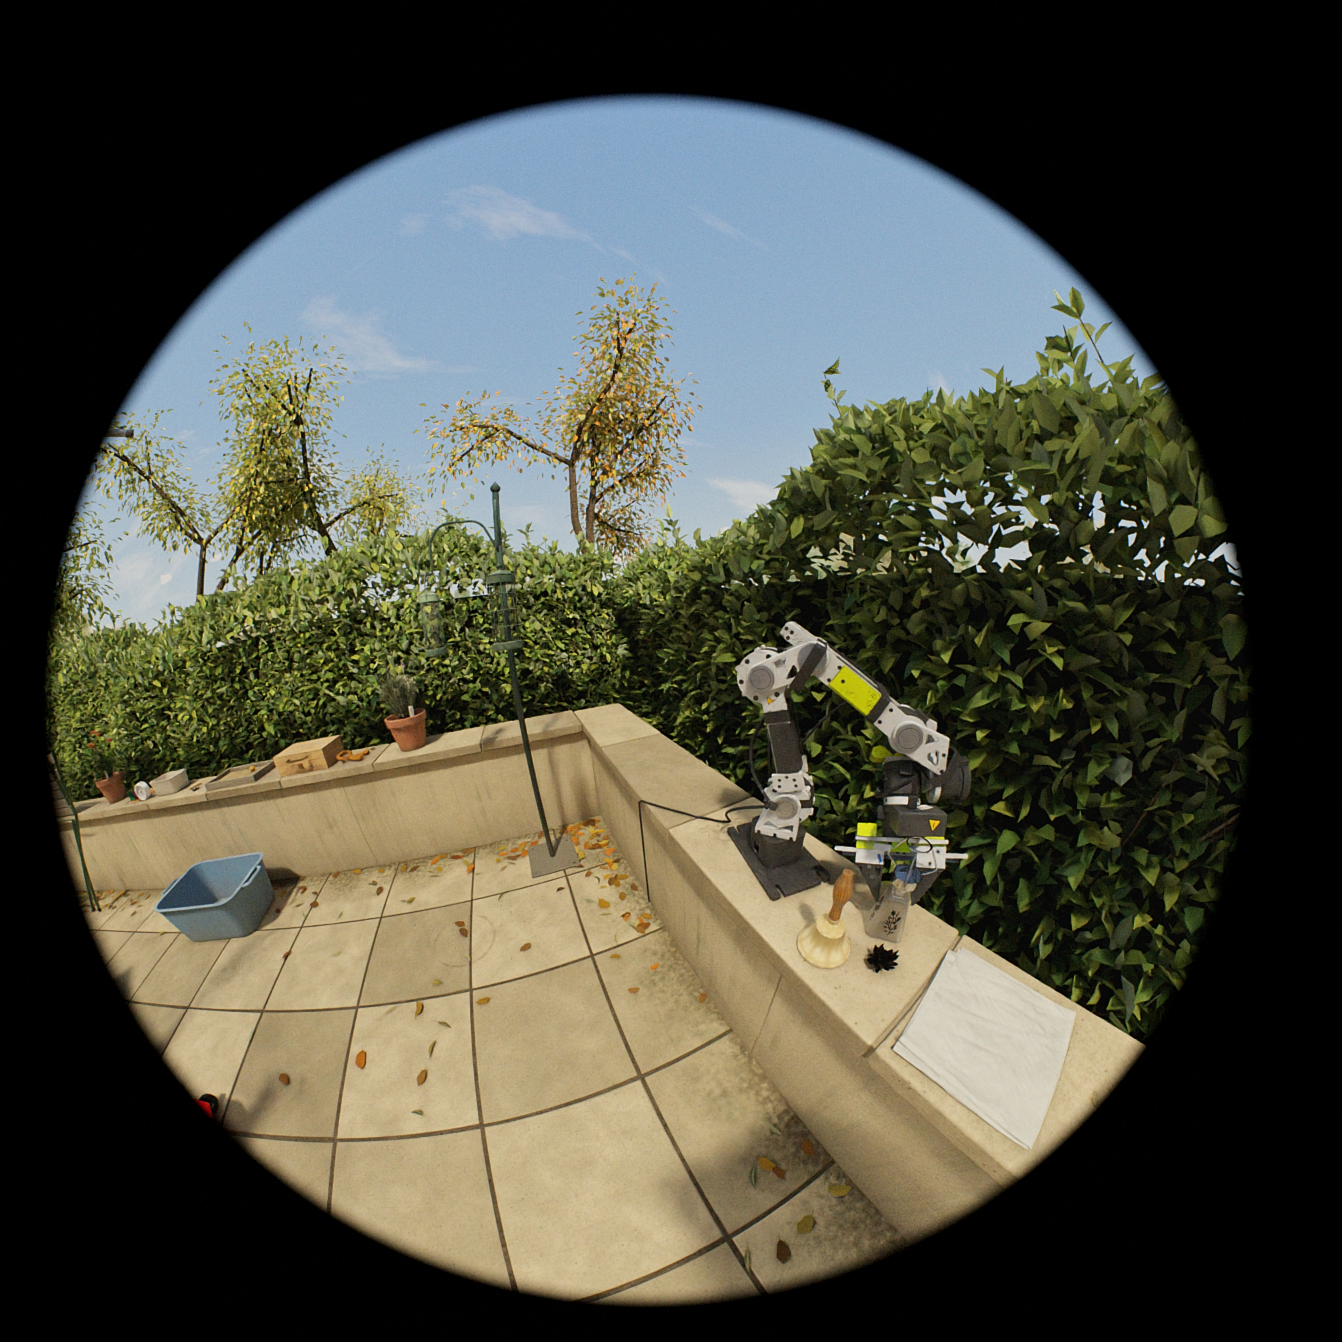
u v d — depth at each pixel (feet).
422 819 4.124
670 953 2.837
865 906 1.386
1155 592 0.471
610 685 6.528
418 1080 1.339
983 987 0.726
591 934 3.106
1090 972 0.554
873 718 1.310
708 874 1.821
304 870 3.312
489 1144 1.012
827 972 1.087
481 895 3.600
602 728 4.540
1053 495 0.791
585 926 3.214
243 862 2.581
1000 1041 0.491
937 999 0.777
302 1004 1.574
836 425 1.850
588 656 6.587
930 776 1.251
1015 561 1.083
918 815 1.056
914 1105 0.480
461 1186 0.667
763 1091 1.434
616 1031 2.049
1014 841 1.169
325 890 3.176
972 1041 0.551
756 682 1.566
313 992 1.751
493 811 4.594
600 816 5.393
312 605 3.709
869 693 1.300
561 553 6.028
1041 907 1.075
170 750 2.669
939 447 1.251
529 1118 1.264
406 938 2.771
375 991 2.031
